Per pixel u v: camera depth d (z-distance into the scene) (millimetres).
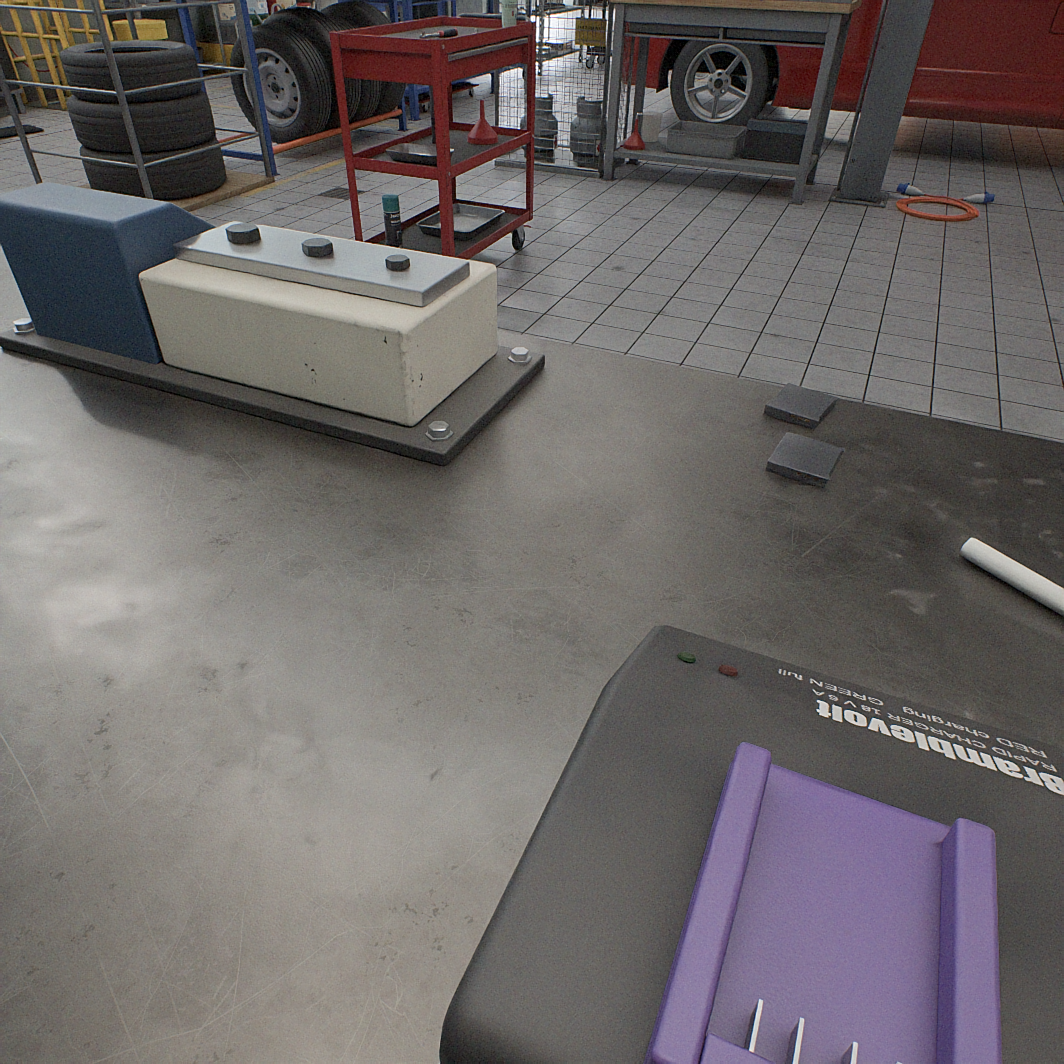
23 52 6092
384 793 281
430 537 400
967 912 164
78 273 510
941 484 445
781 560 389
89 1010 224
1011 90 4601
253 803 277
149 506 418
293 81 4548
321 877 256
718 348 2712
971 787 217
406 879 256
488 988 172
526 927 182
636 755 221
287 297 459
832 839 189
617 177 4582
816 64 4912
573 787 212
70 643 338
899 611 361
